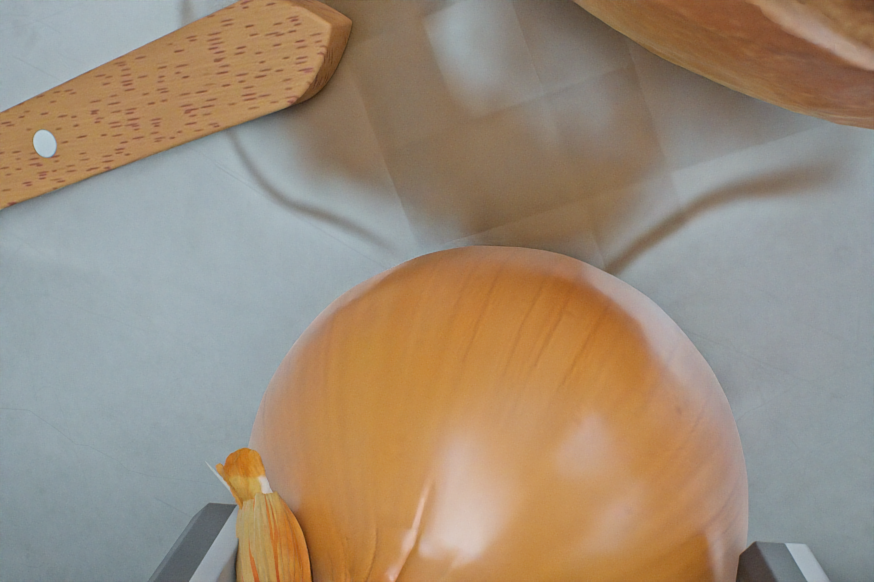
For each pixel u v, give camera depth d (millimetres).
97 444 267
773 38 130
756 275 207
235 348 247
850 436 210
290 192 232
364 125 222
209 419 255
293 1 210
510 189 216
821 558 219
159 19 230
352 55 218
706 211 207
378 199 226
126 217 246
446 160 219
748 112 199
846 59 130
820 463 214
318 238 233
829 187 198
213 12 226
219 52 216
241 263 240
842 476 213
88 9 234
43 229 254
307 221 233
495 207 218
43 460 274
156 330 252
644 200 210
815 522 217
